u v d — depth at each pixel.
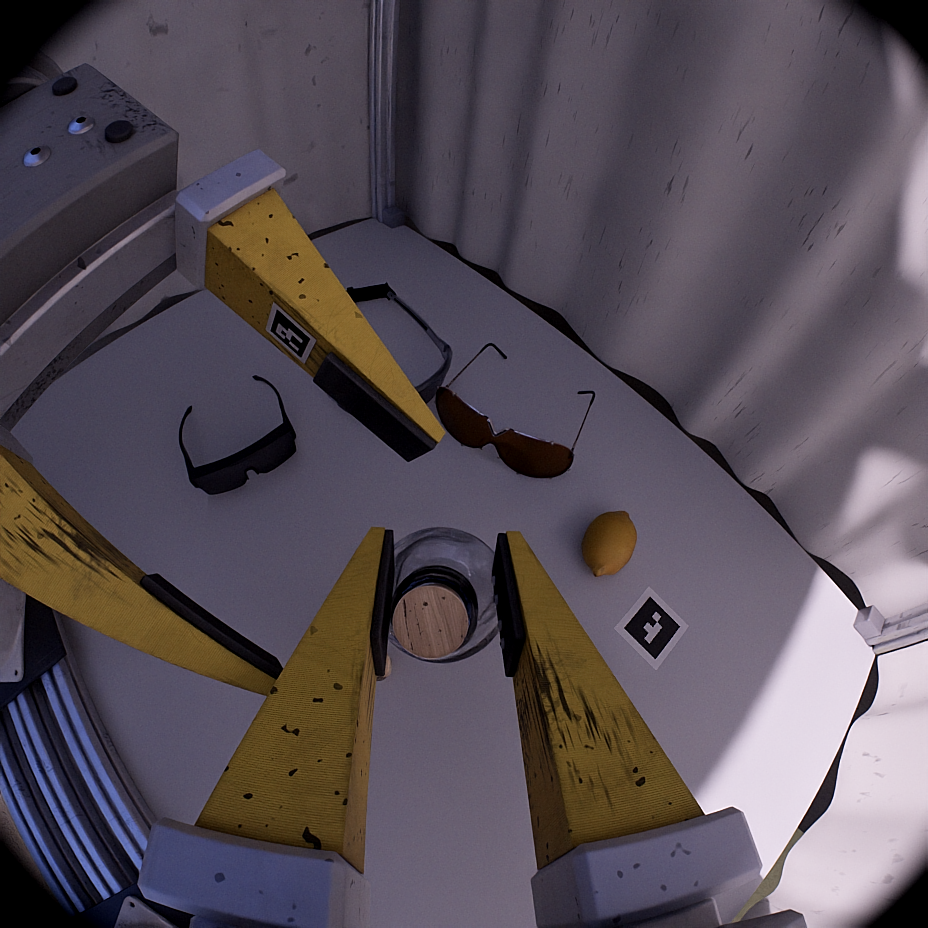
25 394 0.068
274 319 0.089
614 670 0.340
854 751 0.281
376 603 0.082
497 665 0.335
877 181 0.193
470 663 0.334
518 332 0.542
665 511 0.429
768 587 0.393
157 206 0.070
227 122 0.388
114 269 0.068
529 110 0.389
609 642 0.353
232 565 0.349
